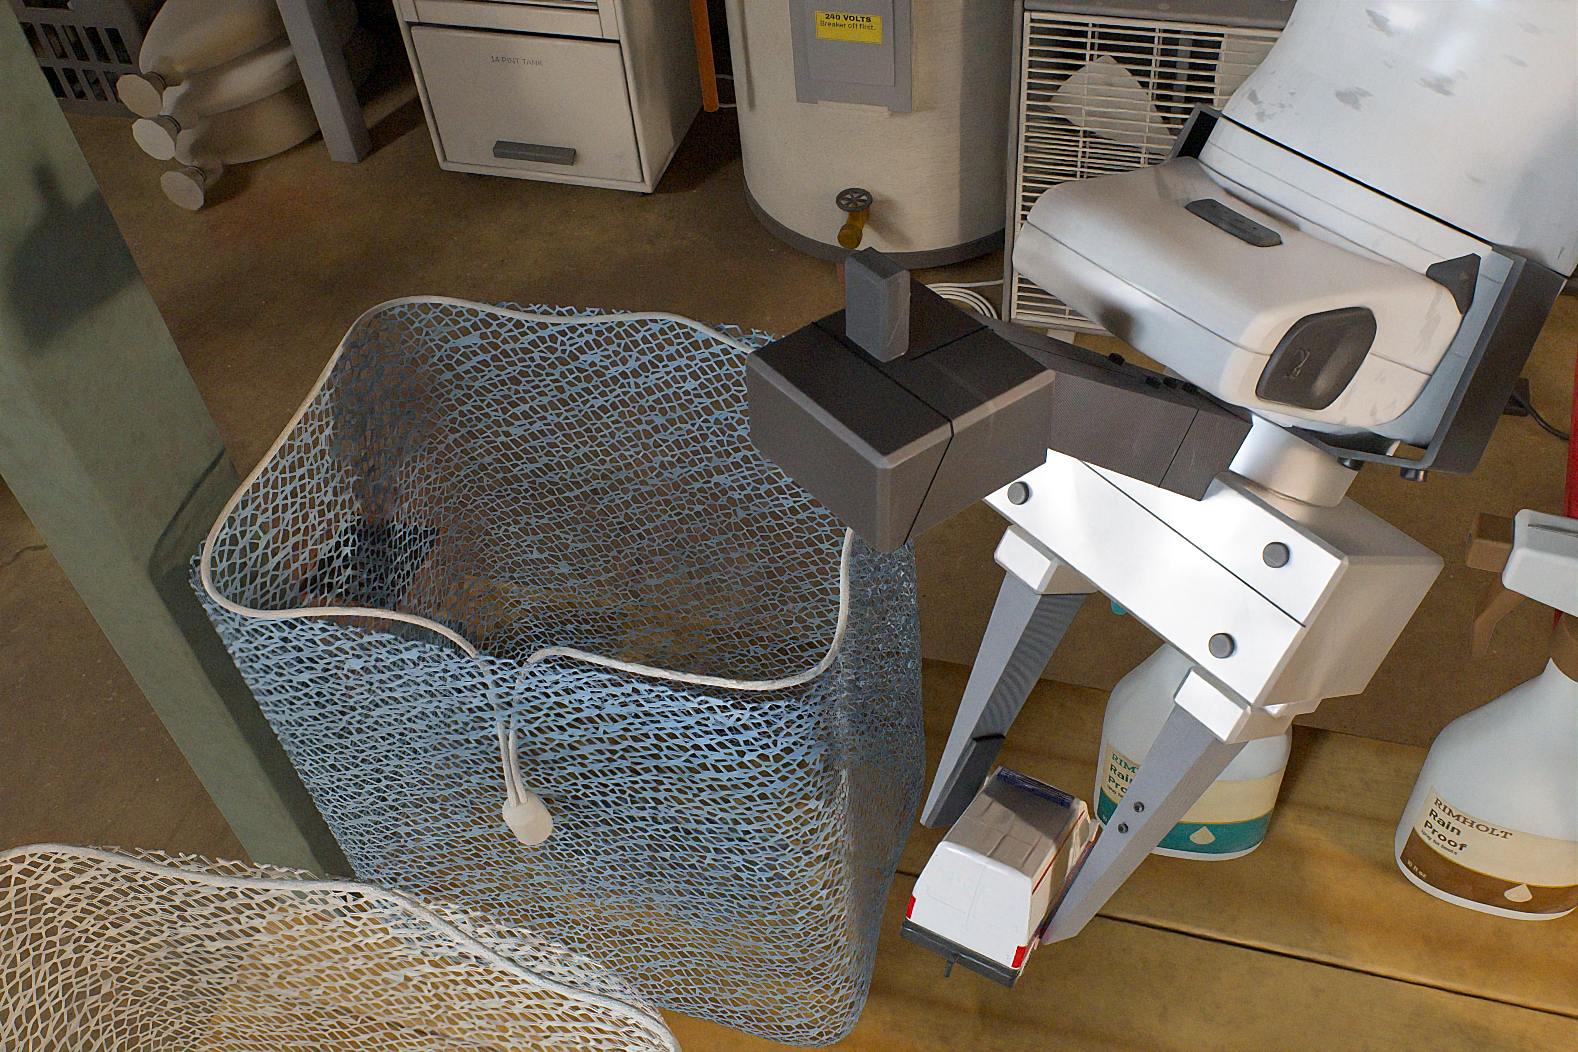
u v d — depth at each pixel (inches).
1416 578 14.56
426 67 96.59
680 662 29.66
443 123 99.58
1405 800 29.12
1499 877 26.40
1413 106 12.57
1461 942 27.13
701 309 93.11
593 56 92.47
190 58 99.14
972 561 78.00
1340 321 12.11
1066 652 73.70
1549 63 12.18
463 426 87.52
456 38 94.30
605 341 91.71
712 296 93.87
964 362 11.02
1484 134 12.47
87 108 112.73
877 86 81.30
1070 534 15.24
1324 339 12.20
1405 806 29.04
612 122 95.73
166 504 21.76
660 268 96.11
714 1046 26.80
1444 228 12.61
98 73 109.95
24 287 18.49
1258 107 13.49
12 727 75.12
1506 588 22.59
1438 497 78.71
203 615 23.02
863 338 11.06
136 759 73.29
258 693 22.97
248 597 22.60
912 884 28.66
